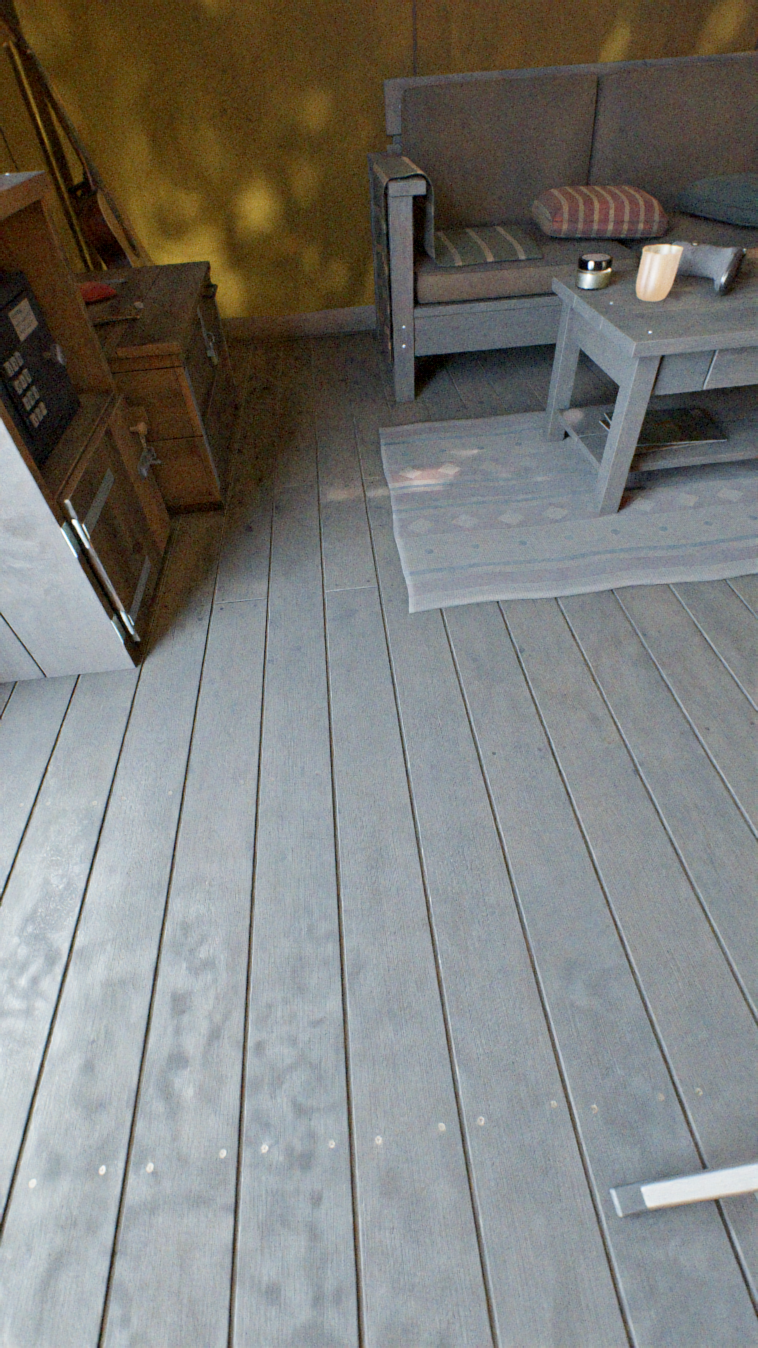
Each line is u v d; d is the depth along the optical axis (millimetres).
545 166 2160
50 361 1146
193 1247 646
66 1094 749
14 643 1185
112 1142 713
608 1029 767
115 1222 664
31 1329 610
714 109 2105
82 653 1224
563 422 1746
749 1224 636
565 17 2051
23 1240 657
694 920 855
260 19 1983
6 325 1002
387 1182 675
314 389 2291
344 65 2083
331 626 1334
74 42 1977
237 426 2085
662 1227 637
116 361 1373
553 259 1892
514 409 2063
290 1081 747
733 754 1046
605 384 2172
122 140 2167
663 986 799
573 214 1891
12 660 1218
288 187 2316
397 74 2115
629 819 970
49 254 1125
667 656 1217
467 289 1915
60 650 1212
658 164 2186
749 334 1243
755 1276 609
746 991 790
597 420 1723
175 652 1302
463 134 2084
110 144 2171
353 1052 765
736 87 2075
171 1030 793
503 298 1967
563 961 827
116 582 1164
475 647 1263
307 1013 799
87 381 1298
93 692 1231
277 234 2424
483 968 826
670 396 2070
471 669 1220
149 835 996
